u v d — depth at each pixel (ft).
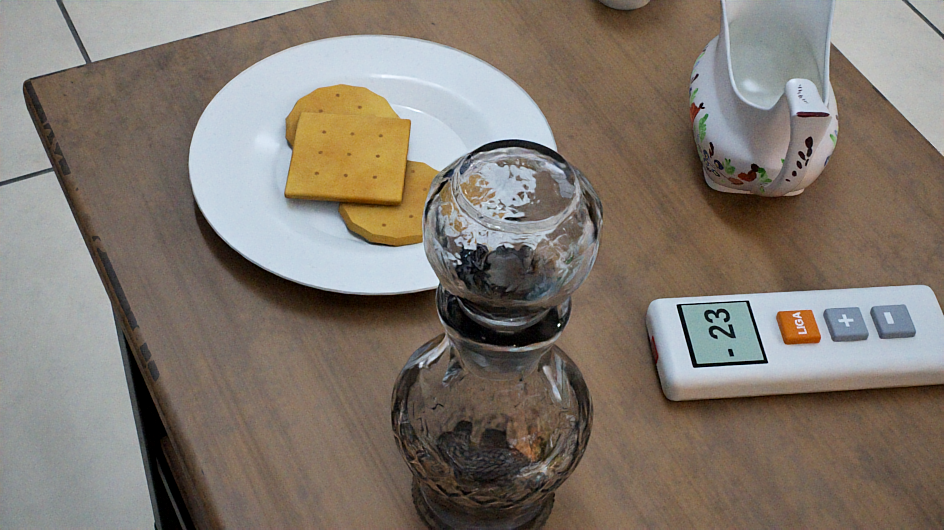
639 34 2.654
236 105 2.395
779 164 2.252
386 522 1.937
